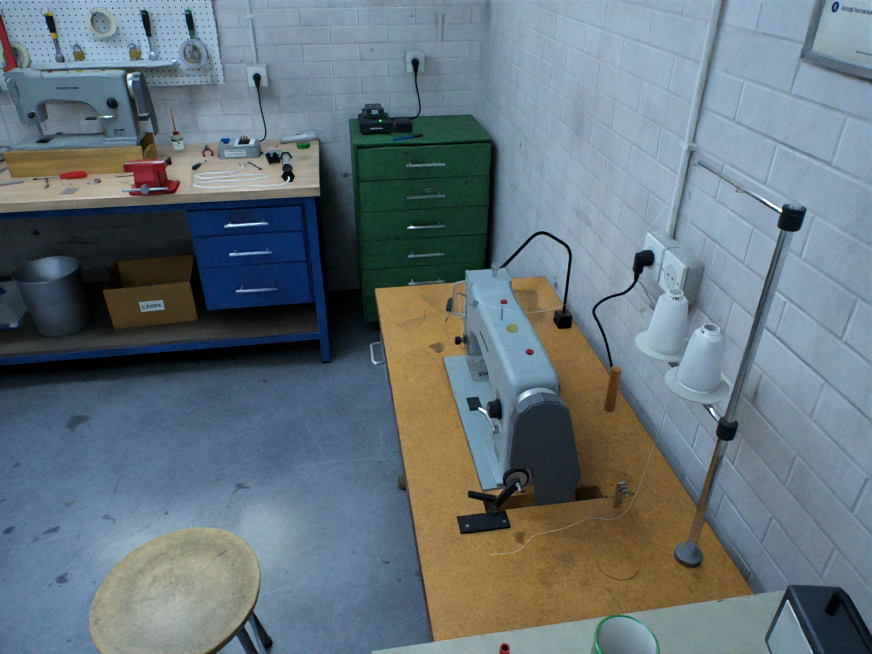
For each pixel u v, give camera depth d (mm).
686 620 948
